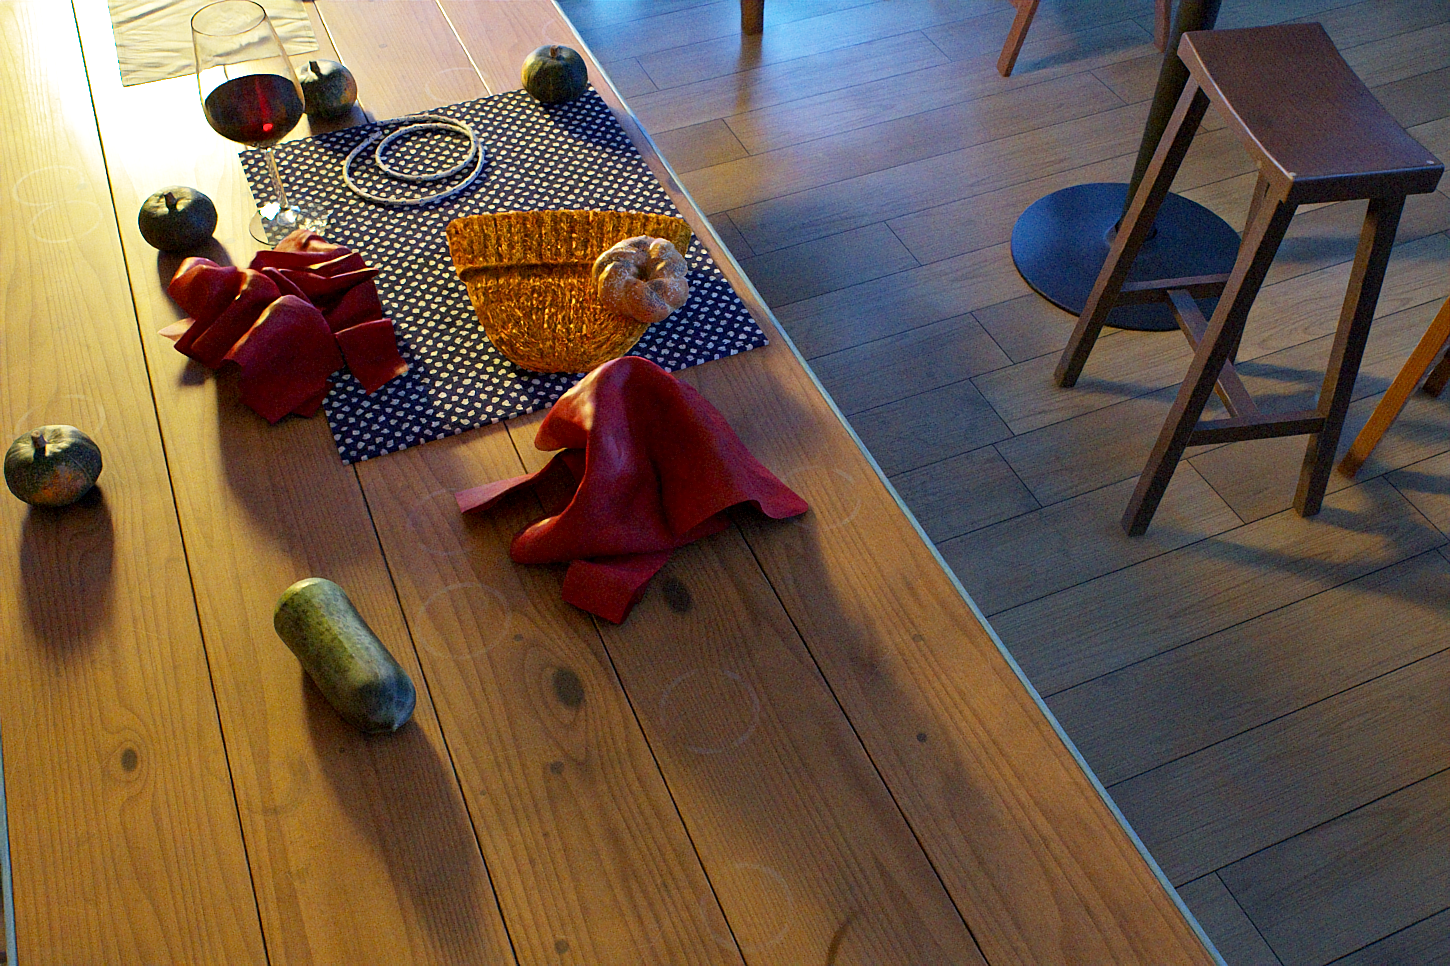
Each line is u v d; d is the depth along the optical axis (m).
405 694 0.923
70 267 1.300
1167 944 0.836
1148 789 2.082
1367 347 2.760
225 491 1.100
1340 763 2.110
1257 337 2.784
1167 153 2.247
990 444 2.585
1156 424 2.617
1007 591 2.344
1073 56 3.533
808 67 3.512
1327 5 3.699
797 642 0.993
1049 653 2.255
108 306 1.260
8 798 0.913
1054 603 2.326
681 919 0.850
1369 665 2.233
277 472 1.114
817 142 3.281
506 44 1.572
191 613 1.017
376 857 0.881
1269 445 2.576
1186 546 2.409
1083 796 0.906
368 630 0.958
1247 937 1.922
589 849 0.883
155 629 1.008
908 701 0.957
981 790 0.909
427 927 0.848
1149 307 2.824
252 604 1.022
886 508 1.081
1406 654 2.247
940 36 3.609
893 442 2.592
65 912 0.858
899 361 2.747
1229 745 2.134
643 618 1.009
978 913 0.851
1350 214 3.062
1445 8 3.678
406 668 0.981
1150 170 2.301
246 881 0.871
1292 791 2.078
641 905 0.857
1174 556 2.394
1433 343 2.281
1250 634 2.278
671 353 1.203
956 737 0.937
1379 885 1.972
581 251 1.241
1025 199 3.115
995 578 2.364
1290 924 1.934
